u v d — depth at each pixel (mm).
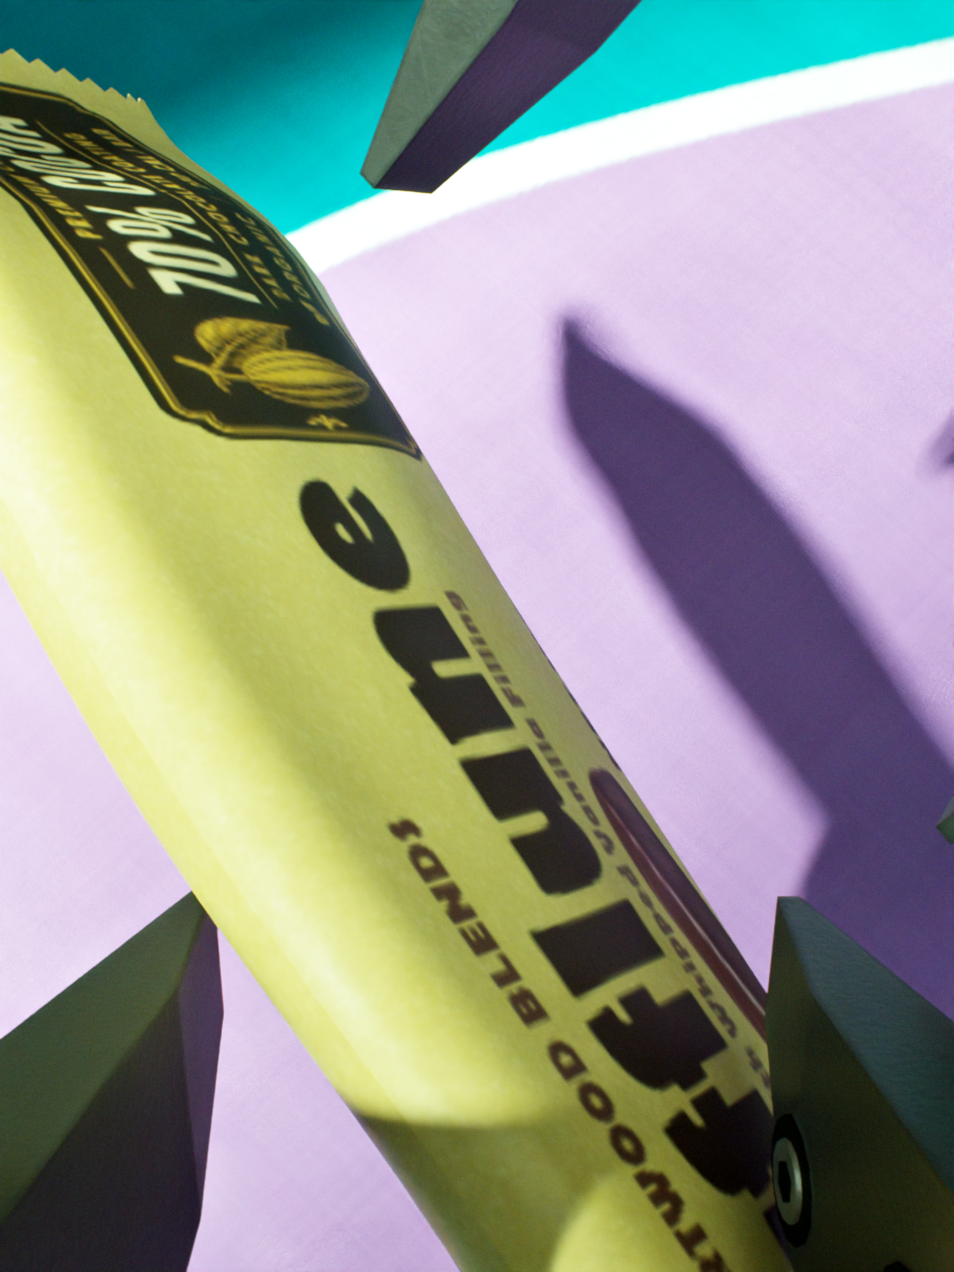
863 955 114
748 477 258
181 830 112
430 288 268
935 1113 94
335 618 126
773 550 255
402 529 140
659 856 144
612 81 282
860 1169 100
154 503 120
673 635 250
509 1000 112
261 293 150
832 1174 105
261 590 123
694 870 239
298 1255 221
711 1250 108
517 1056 109
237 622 119
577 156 277
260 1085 228
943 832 118
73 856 238
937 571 254
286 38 285
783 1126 115
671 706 246
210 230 152
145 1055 104
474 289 269
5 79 164
